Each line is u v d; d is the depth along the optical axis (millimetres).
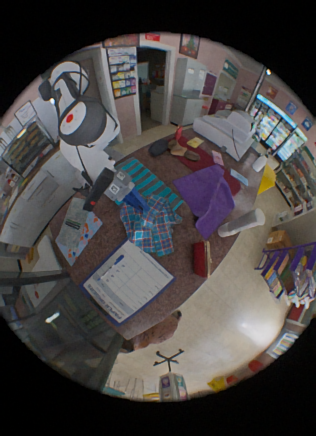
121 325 269
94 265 344
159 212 361
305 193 1049
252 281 1131
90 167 214
